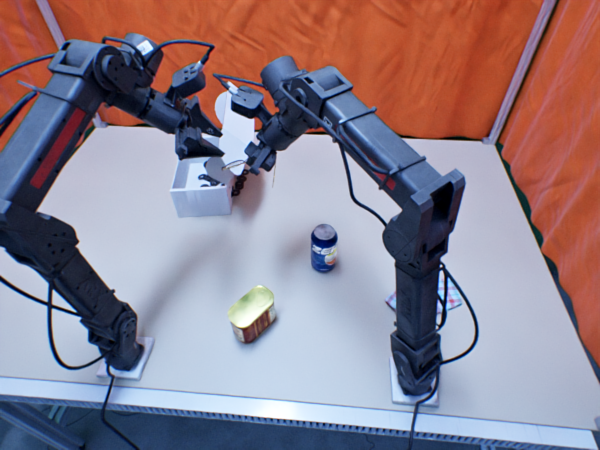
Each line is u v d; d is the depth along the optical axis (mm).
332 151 1286
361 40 1136
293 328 840
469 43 1099
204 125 730
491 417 713
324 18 1095
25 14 1092
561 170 927
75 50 523
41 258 498
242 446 1357
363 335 827
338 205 1106
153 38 1179
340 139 509
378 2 1053
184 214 1070
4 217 440
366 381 760
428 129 1307
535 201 1063
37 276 944
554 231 930
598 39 834
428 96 1226
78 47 525
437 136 1326
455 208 503
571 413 717
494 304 877
